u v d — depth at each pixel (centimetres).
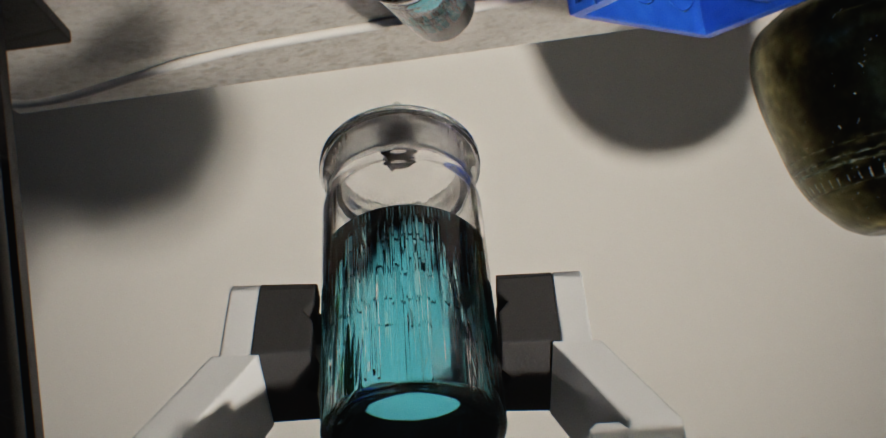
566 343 17.3
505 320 17.7
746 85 67.7
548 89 67.1
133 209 64.7
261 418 18.1
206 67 51.6
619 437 15.8
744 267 65.9
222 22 46.0
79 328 63.4
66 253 64.1
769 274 65.9
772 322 65.5
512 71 67.1
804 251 66.2
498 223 65.6
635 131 66.9
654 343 64.9
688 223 66.2
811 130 42.3
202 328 63.8
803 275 66.0
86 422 62.6
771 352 65.2
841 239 66.5
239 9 44.8
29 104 48.9
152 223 64.6
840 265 66.2
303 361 17.6
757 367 65.1
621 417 16.2
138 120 65.5
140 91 53.7
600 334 64.8
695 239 66.0
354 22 48.6
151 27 45.2
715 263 65.9
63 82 50.5
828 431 64.7
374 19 48.6
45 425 62.5
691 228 66.1
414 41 52.7
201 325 63.8
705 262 65.8
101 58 48.0
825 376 65.2
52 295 63.6
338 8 46.5
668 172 66.6
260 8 45.0
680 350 64.9
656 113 67.2
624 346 64.8
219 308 64.0
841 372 65.3
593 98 67.1
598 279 65.4
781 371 65.2
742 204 66.5
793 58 42.3
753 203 66.6
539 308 17.9
